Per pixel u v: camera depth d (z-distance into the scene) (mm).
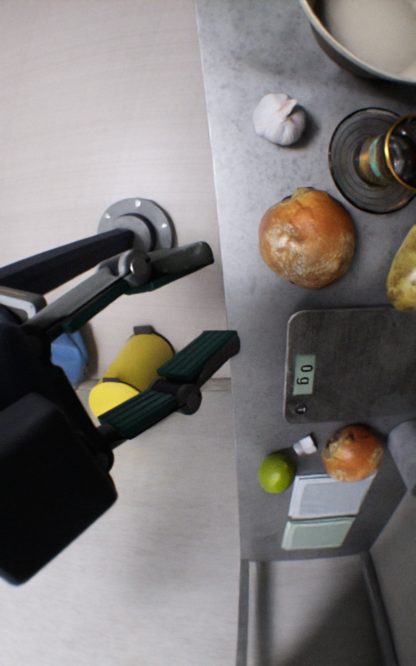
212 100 240
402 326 300
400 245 278
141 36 871
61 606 554
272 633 482
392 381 333
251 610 545
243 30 203
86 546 740
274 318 335
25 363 68
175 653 456
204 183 1142
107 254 940
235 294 328
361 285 304
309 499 469
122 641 481
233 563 677
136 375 1133
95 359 1598
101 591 607
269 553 604
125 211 1182
